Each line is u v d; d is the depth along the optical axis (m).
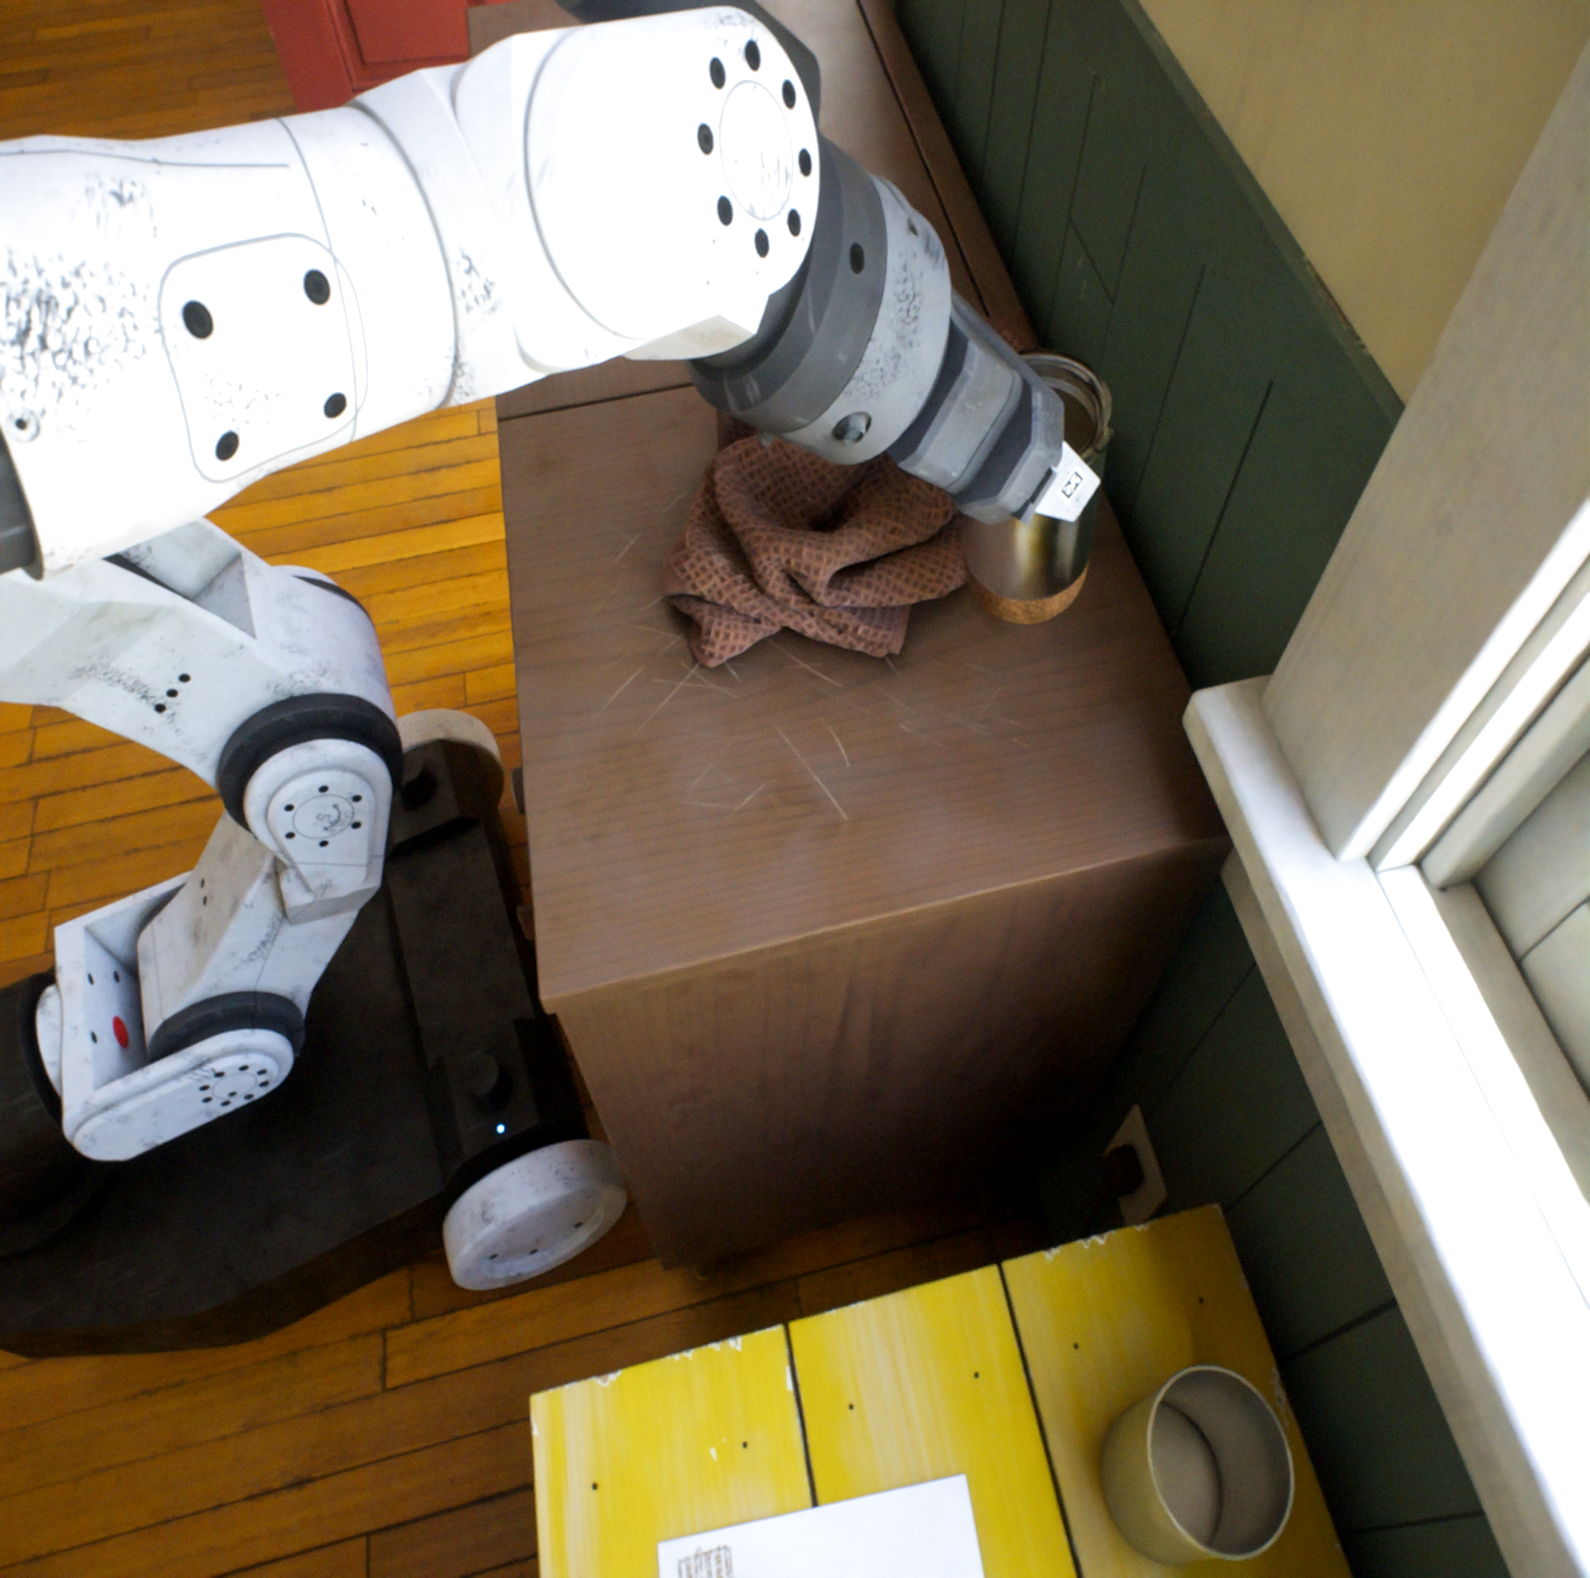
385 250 0.257
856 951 0.633
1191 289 0.637
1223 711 0.595
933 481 0.451
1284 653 0.566
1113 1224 1.024
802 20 1.055
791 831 0.626
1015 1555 0.648
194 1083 1.009
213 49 2.496
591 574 0.721
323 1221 1.091
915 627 0.696
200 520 0.785
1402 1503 0.612
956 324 0.422
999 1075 0.857
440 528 1.775
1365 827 0.525
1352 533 0.497
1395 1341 0.595
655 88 0.279
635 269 0.282
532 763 0.651
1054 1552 0.648
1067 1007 0.781
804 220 0.325
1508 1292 0.453
